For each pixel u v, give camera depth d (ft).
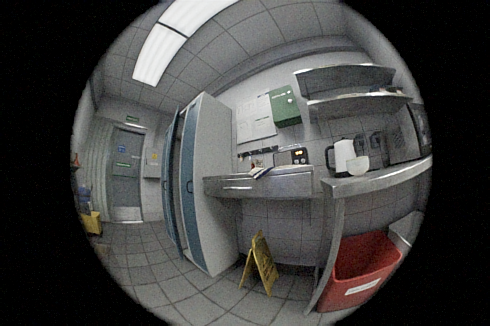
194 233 2.292
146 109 5.603
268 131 3.119
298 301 0.844
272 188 1.495
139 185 4.945
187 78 4.562
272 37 2.738
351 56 1.578
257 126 3.339
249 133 3.467
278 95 2.650
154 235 3.456
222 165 3.318
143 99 4.602
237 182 1.828
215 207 2.794
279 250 2.481
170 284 1.048
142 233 3.094
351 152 1.459
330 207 2.037
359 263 0.878
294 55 2.727
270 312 0.668
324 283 0.586
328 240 1.857
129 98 3.698
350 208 1.743
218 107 3.456
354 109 1.596
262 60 3.713
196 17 1.180
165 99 5.604
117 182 3.446
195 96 6.255
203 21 1.496
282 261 2.345
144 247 2.135
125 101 3.663
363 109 1.487
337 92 2.115
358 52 1.302
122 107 3.551
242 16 1.640
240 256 3.086
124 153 4.199
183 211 2.662
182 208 2.713
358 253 1.044
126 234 2.145
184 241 3.103
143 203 4.936
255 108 3.470
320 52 2.240
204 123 2.881
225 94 4.595
